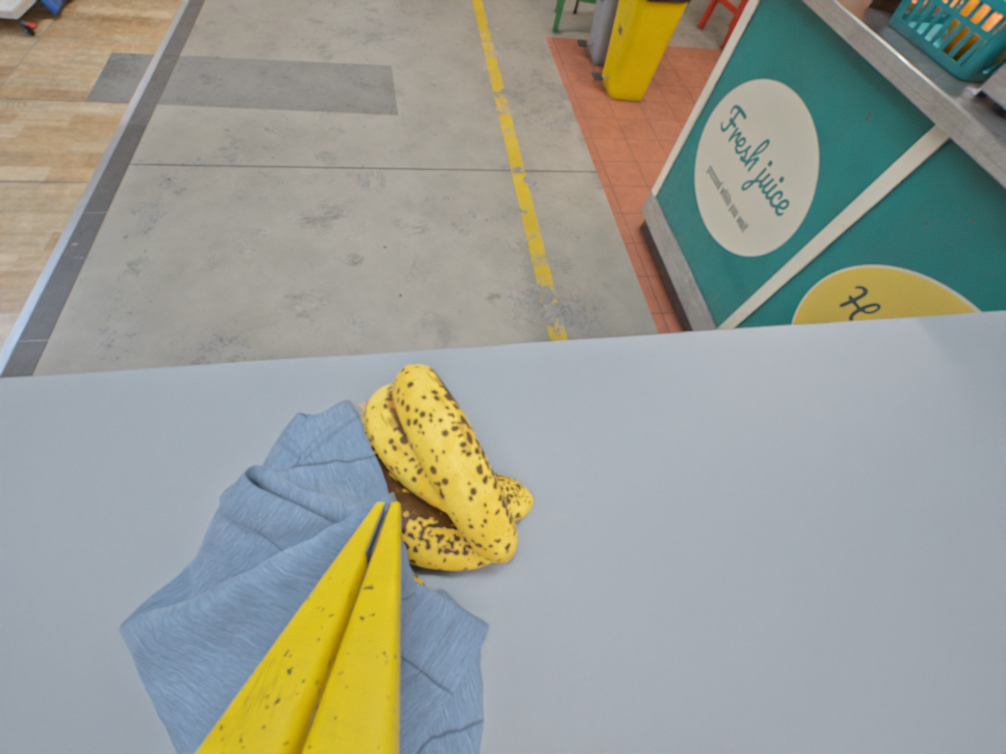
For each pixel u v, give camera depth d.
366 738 0.105
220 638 0.206
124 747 0.206
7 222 1.434
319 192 1.688
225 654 0.207
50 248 1.403
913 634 0.276
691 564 0.281
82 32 2.041
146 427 0.283
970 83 0.719
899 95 0.774
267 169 1.719
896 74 0.752
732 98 1.186
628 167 2.029
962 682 0.265
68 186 1.546
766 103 1.071
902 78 0.743
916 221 0.762
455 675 0.225
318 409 0.303
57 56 1.924
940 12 0.730
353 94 2.055
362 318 1.413
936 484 0.334
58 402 0.284
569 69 2.442
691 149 1.384
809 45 0.944
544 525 0.282
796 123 0.990
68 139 1.667
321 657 0.126
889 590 0.288
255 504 0.202
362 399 0.311
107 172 1.602
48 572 0.237
